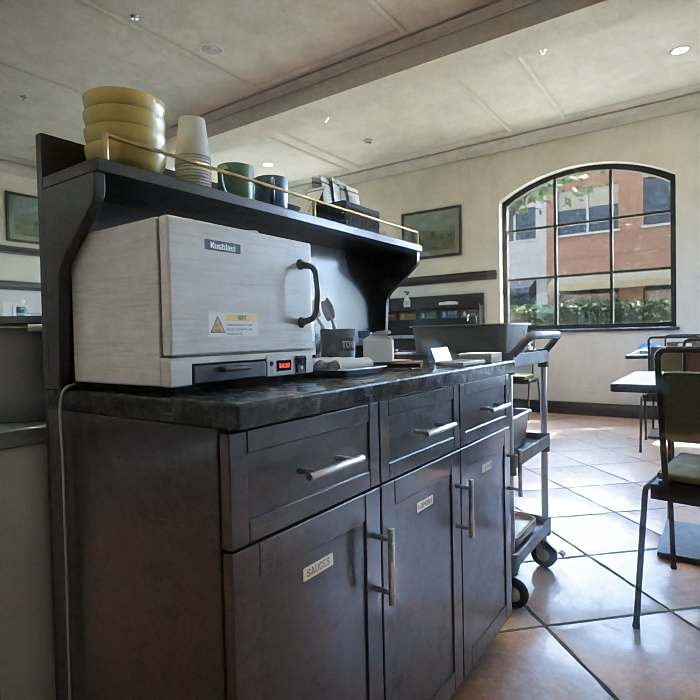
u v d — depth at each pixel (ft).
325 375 3.523
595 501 9.497
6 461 3.039
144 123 3.039
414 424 3.607
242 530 2.292
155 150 3.015
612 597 6.076
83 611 2.939
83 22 12.390
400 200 23.283
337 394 2.752
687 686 4.538
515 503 9.480
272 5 11.906
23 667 3.109
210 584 2.317
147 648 2.603
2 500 3.021
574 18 11.421
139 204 3.430
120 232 2.731
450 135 19.958
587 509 9.081
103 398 2.754
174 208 3.555
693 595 6.081
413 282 22.963
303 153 21.577
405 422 3.505
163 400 2.468
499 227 20.807
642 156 17.929
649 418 18.008
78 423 2.904
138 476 2.599
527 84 15.973
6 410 3.306
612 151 18.444
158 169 3.157
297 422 2.592
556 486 10.464
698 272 17.134
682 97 16.960
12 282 22.057
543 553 6.849
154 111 3.104
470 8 12.172
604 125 18.514
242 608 2.291
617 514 8.802
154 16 12.218
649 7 11.087
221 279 2.787
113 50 13.613
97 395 2.787
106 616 2.806
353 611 3.003
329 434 2.825
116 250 2.757
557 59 14.541
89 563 2.887
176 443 2.420
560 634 5.357
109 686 2.812
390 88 14.486
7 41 13.104
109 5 11.782
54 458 3.069
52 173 3.094
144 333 2.642
